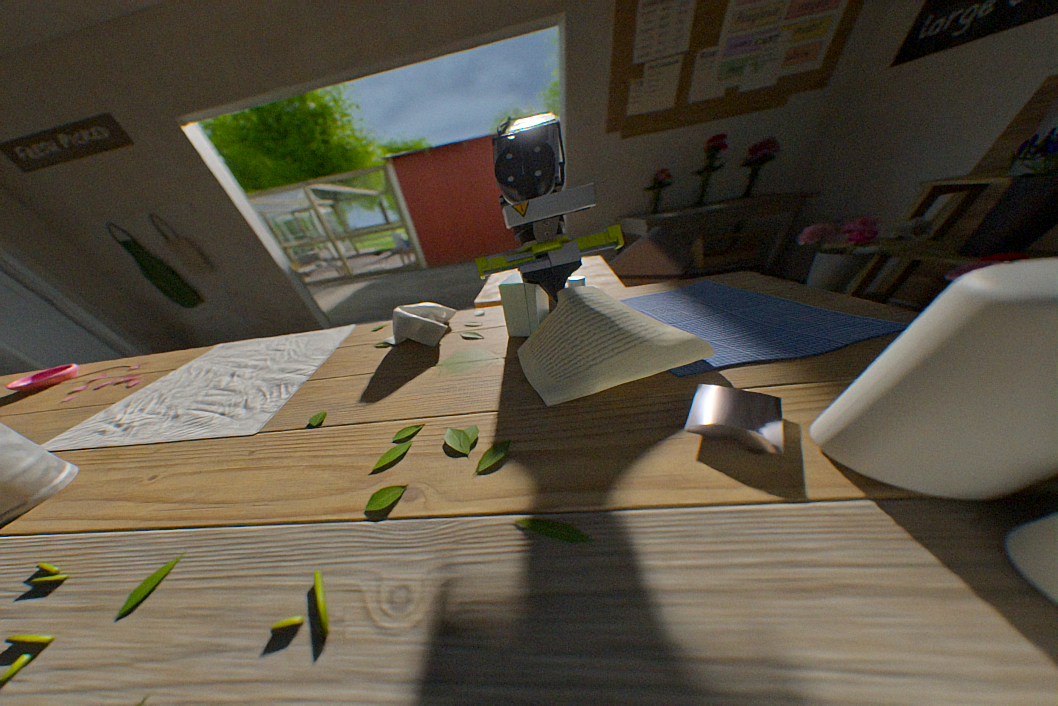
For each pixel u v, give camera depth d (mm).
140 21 1686
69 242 2597
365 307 3891
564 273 380
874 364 197
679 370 353
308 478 302
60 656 197
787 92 1827
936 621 145
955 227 1520
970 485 175
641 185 2202
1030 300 128
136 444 421
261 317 3121
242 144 17832
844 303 430
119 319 2840
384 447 324
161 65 1810
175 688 172
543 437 297
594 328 358
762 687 136
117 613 215
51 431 501
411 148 40859
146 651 191
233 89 1879
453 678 156
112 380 678
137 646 194
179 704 166
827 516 193
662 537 199
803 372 317
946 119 1484
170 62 1800
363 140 21277
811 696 132
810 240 1397
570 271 378
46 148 2105
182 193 2305
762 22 1633
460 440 309
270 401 460
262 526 262
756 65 1747
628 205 2298
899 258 1752
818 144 2011
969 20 1361
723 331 416
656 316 494
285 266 2776
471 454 294
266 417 420
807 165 2094
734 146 2028
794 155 2056
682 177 2161
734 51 1710
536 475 259
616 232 366
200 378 597
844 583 163
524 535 215
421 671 161
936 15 1447
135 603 220
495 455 285
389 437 338
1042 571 145
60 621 217
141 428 454
